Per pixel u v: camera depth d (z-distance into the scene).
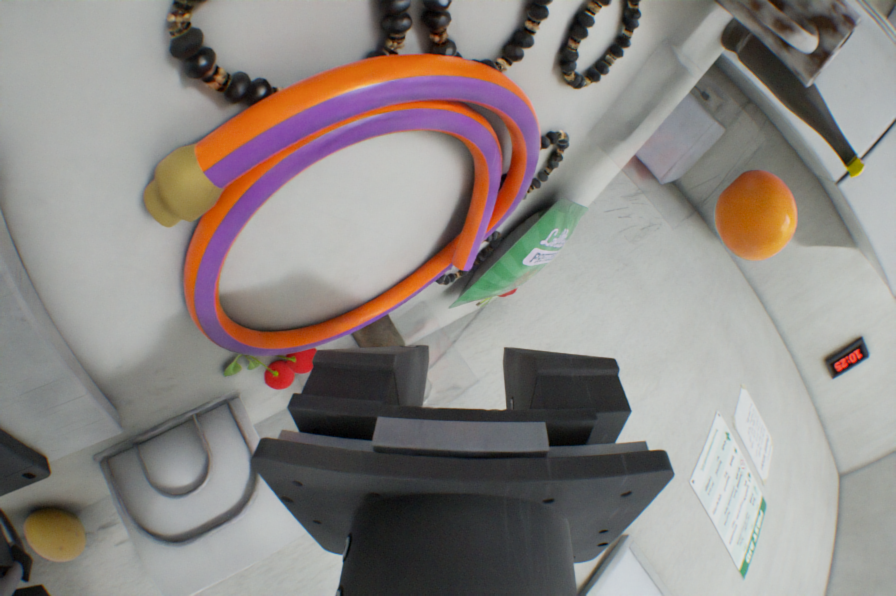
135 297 0.111
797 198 1.097
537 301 0.682
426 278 0.280
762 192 0.173
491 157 0.175
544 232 0.320
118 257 0.091
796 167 1.050
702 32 0.194
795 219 0.169
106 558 0.199
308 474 0.071
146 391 0.164
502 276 0.352
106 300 0.098
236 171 0.082
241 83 0.073
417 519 0.067
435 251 0.279
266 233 0.142
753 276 1.396
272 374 0.248
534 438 0.077
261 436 0.375
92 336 0.103
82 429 0.113
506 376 0.173
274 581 0.290
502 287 0.367
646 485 0.070
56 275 0.071
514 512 0.069
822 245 1.057
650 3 0.139
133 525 0.155
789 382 1.147
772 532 0.636
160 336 0.140
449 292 0.401
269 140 0.080
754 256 0.195
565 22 0.130
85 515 0.210
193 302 0.123
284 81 0.089
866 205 0.541
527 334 0.629
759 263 1.352
